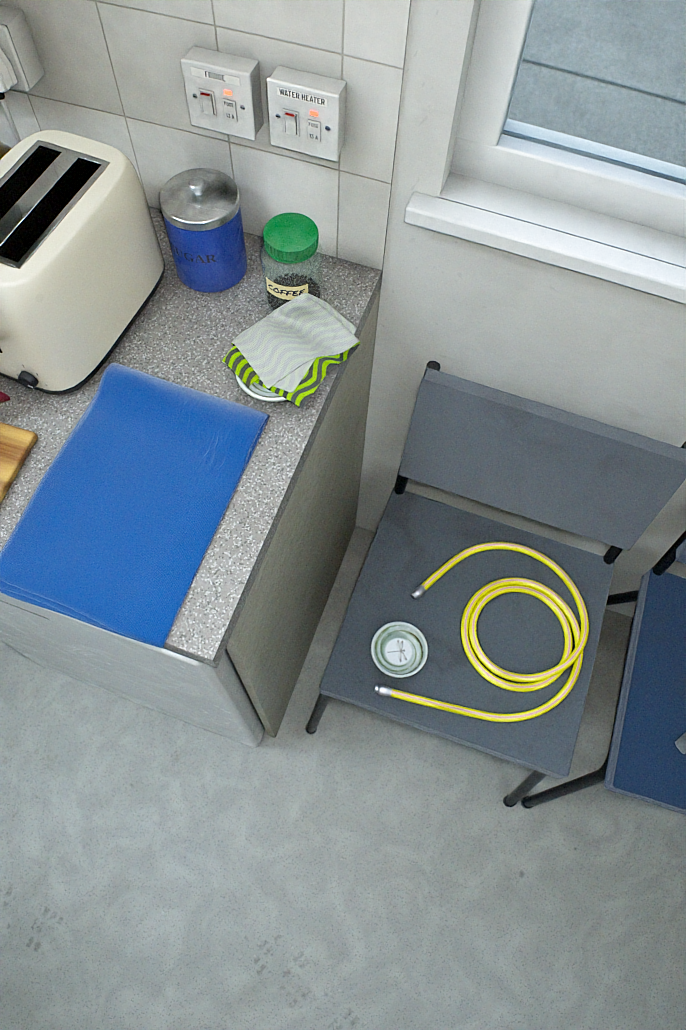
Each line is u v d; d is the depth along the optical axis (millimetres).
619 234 863
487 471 1179
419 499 1354
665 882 1508
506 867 1514
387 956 1436
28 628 1090
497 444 1122
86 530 825
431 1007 1399
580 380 1084
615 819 1561
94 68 865
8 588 793
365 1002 1400
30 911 1447
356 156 857
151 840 1515
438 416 1120
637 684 1218
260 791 1565
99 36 821
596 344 1008
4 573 799
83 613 783
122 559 812
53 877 1477
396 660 1215
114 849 1505
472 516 1342
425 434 1163
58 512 832
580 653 1213
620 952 1449
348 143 845
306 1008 1392
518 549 1305
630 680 1224
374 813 1554
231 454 869
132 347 943
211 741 1607
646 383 1040
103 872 1485
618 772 1155
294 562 1091
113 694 1643
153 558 813
